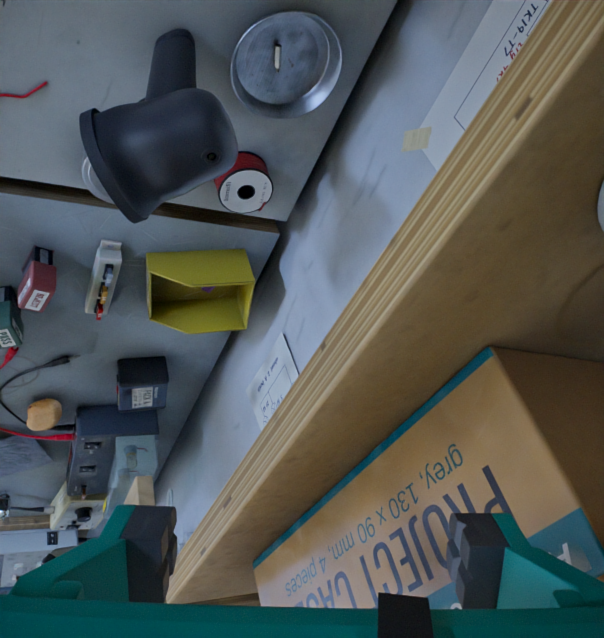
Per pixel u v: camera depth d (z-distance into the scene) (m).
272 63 0.558
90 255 0.684
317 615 0.101
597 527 0.177
